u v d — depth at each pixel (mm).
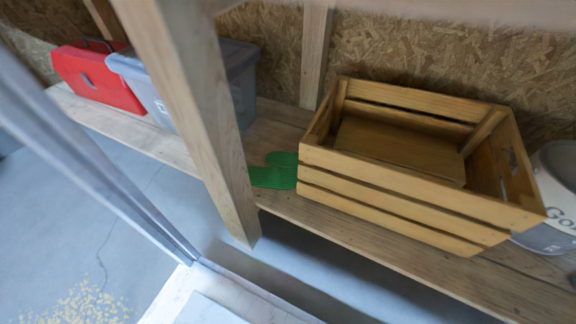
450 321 578
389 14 602
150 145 747
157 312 485
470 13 111
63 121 225
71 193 883
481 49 564
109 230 774
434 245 494
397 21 604
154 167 959
